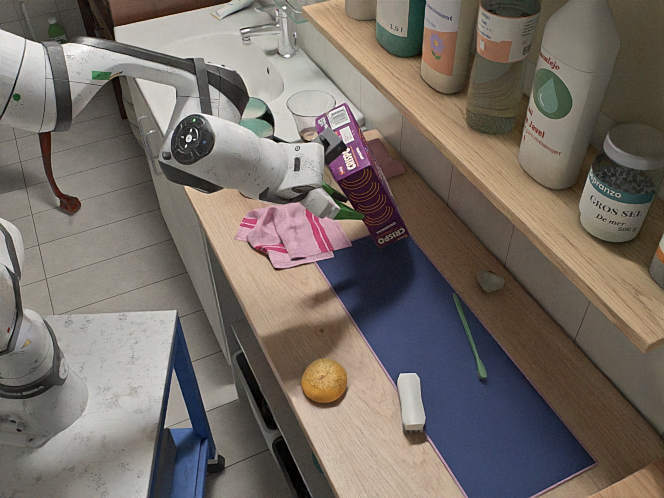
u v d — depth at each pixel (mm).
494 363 1080
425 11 985
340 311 1169
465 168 897
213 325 2035
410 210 1360
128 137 3048
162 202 2323
